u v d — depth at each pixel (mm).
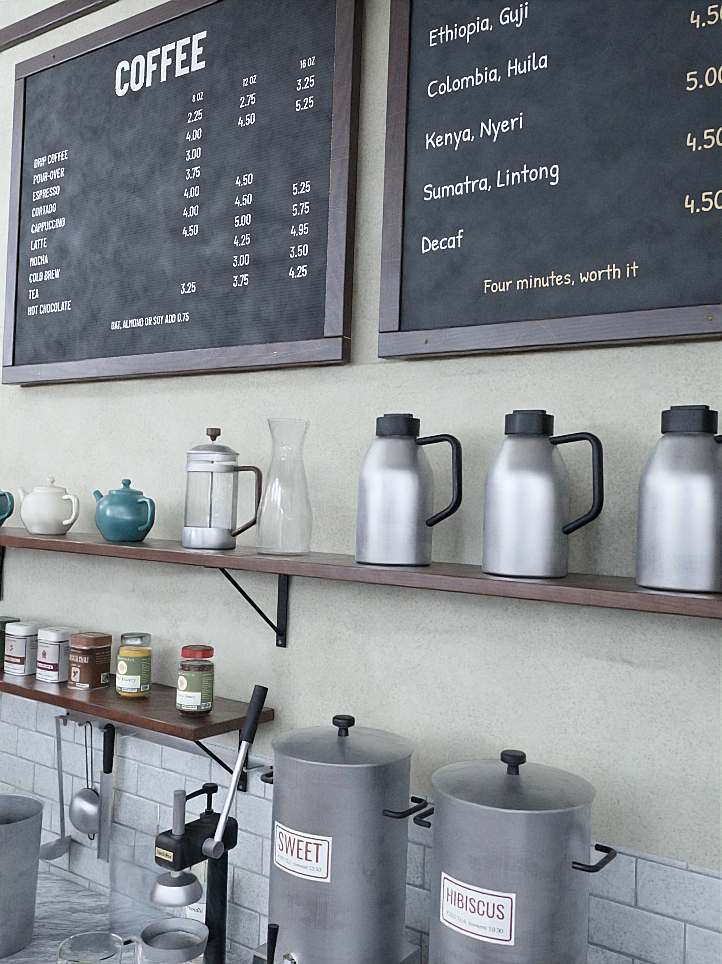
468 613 1604
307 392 1831
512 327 1521
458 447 1486
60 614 2261
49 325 2258
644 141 1408
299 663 1819
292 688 1827
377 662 1711
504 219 1543
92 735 2175
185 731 1674
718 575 1206
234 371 1949
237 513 1930
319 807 1351
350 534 1757
